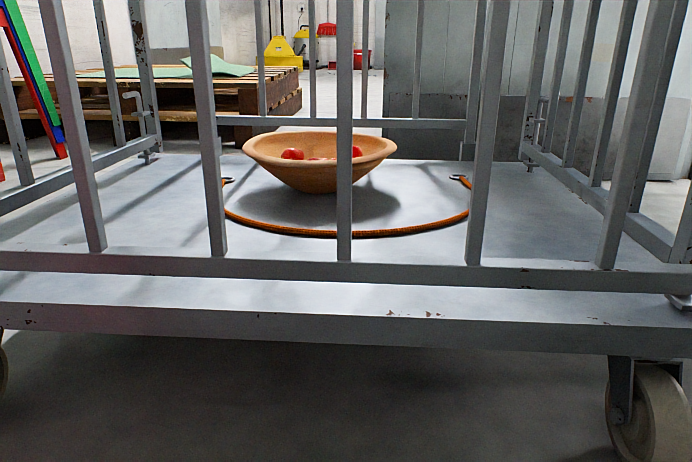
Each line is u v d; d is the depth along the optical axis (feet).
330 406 1.784
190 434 1.653
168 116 5.842
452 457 1.570
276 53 18.477
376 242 1.890
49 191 2.105
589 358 2.067
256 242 1.881
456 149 4.714
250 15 18.612
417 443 1.624
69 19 7.842
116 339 2.170
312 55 3.035
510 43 4.335
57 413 1.740
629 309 1.431
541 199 2.421
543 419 1.731
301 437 1.644
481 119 1.189
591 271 1.300
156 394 1.837
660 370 1.476
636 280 1.301
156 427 1.681
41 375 1.935
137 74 6.642
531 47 4.329
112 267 1.386
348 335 1.416
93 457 1.559
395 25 4.368
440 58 4.433
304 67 21.754
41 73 5.091
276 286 1.547
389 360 2.043
